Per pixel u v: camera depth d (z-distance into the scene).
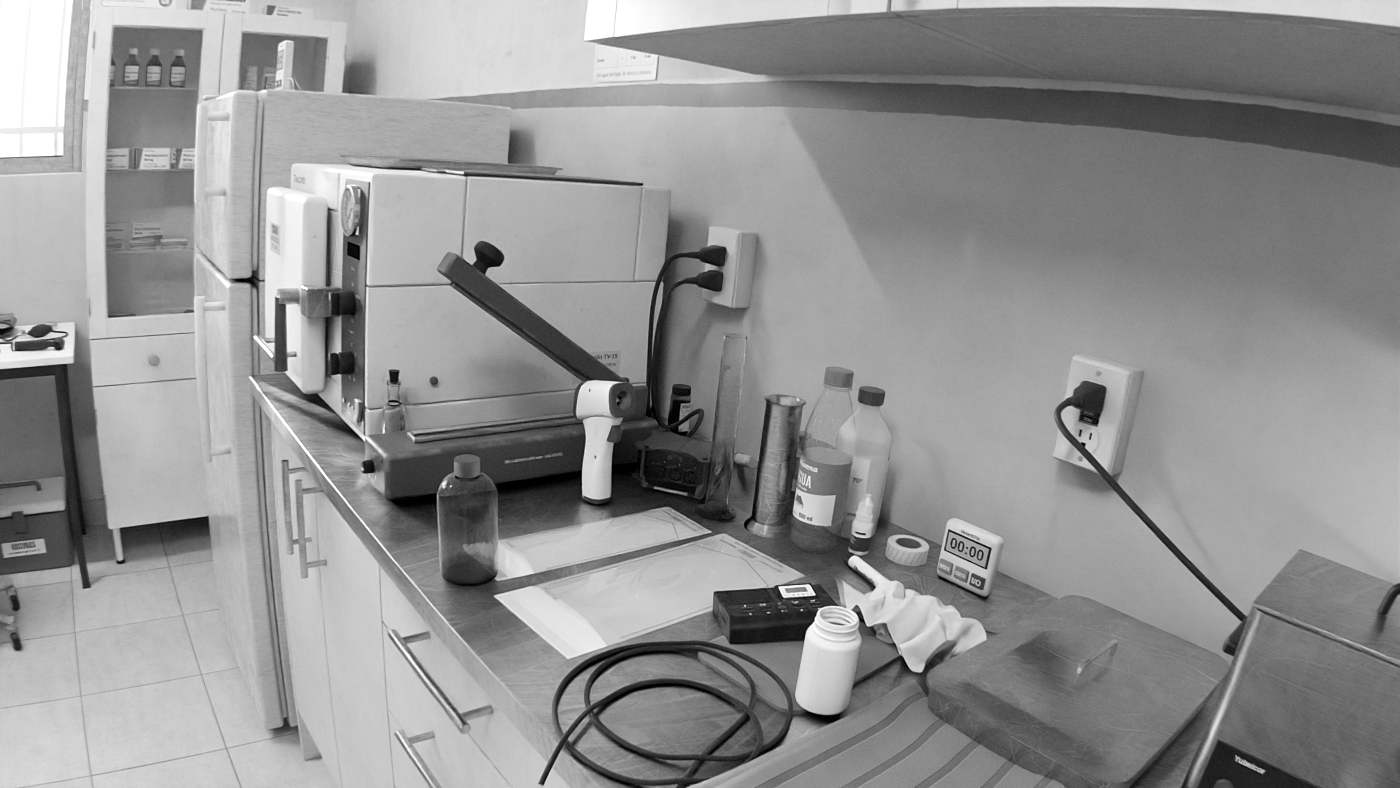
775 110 1.247
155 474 2.417
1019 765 0.620
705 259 1.285
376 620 1.104
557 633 0.787
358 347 1.143
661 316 1.270
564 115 1.710
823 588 0.867
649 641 0.793
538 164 1.806
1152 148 0.814
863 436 1.107
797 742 0.644
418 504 1.039
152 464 2.404
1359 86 0.546
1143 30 0.572
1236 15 0.470
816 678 0.684
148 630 2.106
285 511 1.321
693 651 0.783
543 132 1.781
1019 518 0.986
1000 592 0.954
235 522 1.657
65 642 1.954
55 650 1.908
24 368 1.996
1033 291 0.949
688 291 1.443
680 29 0.906
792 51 0.975
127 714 1.746
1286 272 0.716
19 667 1.793
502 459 1.109
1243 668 0.529
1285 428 0.730
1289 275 0.714
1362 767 0.451
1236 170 0.745
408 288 1.134
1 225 2.207
